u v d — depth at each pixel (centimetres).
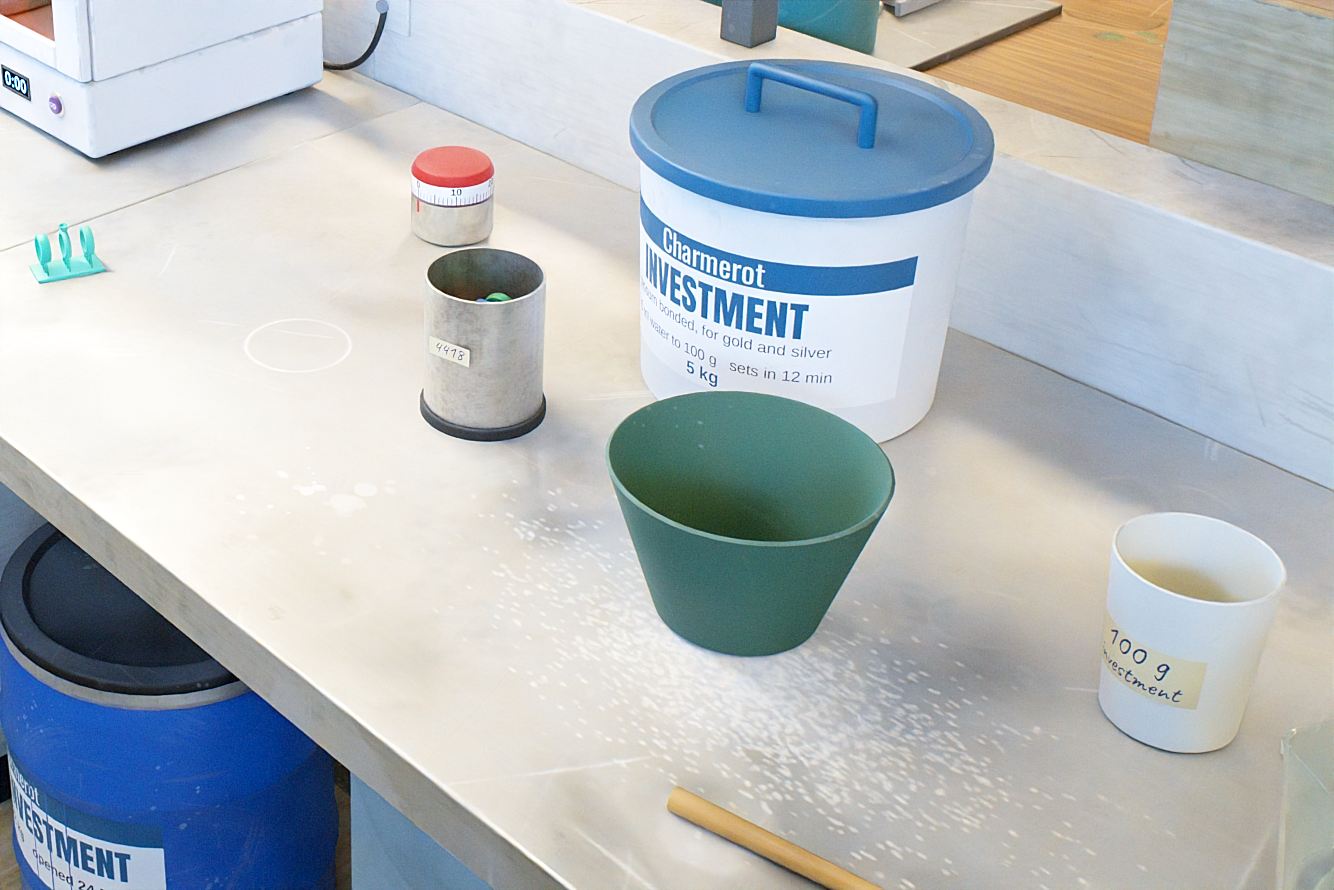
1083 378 131.7
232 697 177.2
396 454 127.1
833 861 94.3
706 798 98.4
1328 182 125.5
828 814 97.0
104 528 122.7
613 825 97.1
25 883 197.8
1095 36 182.7
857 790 98.4
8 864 214.9
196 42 170.0
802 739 101.8
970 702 103.6
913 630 109.0
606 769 100.6
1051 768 99.0
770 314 120.8
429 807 101.5
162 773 178.6
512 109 170.0
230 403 133.6
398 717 104.8
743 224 119.1
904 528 117.3
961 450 124.2
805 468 112.2
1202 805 96.3
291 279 148.7
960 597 111.4
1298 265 117.6
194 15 168.9
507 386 126.5
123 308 146.0
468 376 126.4
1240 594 100.6
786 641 106.8
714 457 114.2
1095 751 100.0
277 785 183.7
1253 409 122.5
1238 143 129.6
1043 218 130.8
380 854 111.8
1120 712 100.7
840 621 110.0
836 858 94.4
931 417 127.7
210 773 179.3
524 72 167.4
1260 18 126.1
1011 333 135.3
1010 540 115.8
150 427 131.4
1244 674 97.2
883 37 182.5
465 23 171.8
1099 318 129.5
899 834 95.6
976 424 126.8
